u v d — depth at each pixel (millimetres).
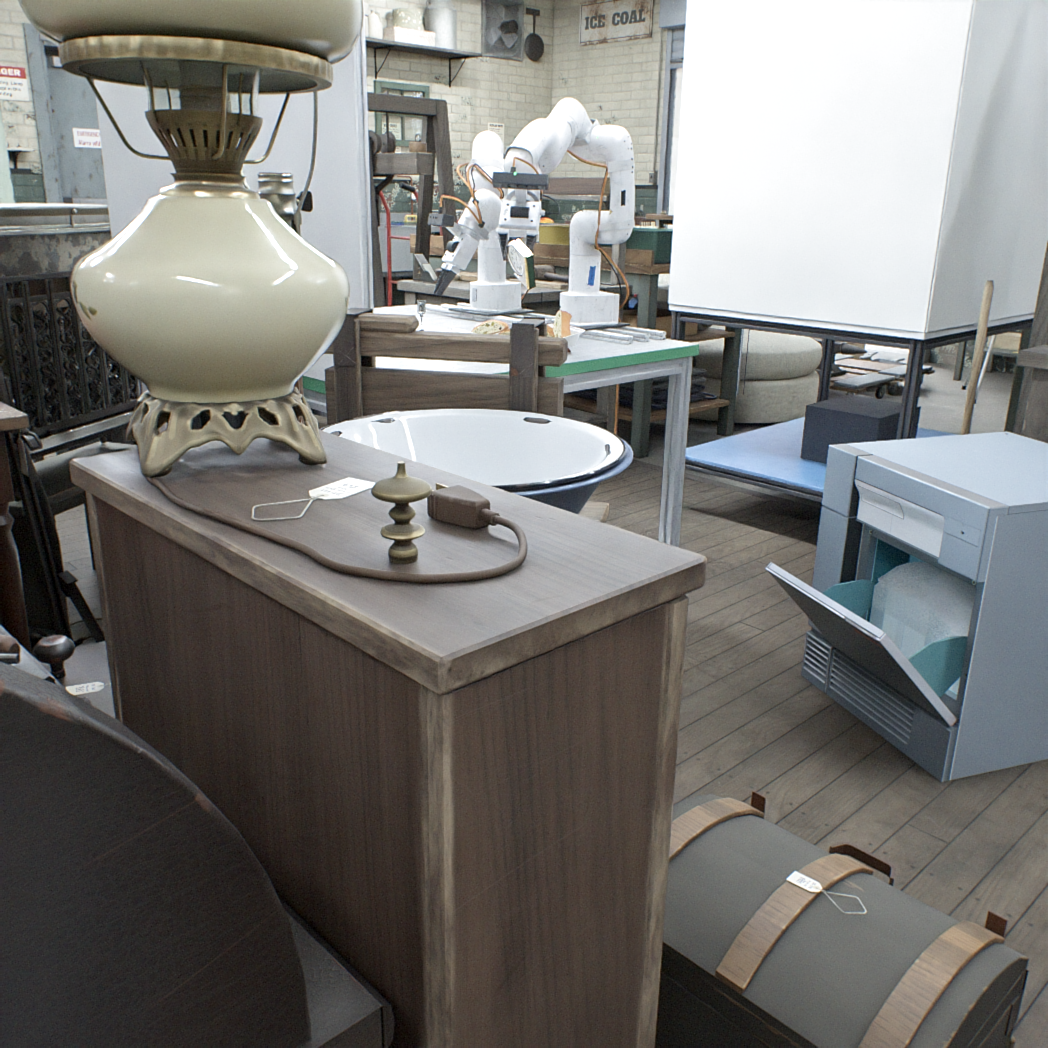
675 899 1232
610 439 1371
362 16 694
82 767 348
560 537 609
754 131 3133
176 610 677
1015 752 2076
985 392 6193
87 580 2975
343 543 591
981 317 2628
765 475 3394
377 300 4332
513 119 9163
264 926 424
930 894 1699
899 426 3013
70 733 342
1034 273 3377
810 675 2433
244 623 602
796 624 2766
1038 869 1769
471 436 1513
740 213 3231
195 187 691
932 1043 1021
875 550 2259
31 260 2379
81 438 2567
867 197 2917
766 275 3211
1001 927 1219
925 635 2134
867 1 2797
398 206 8516
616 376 2280
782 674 2474
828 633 2239
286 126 1787
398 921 538
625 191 2385
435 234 8859
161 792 373
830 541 2309
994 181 2963
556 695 517
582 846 569
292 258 689
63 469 2737
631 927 630
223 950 412
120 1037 387
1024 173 3109
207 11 597
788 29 2981
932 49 2701
